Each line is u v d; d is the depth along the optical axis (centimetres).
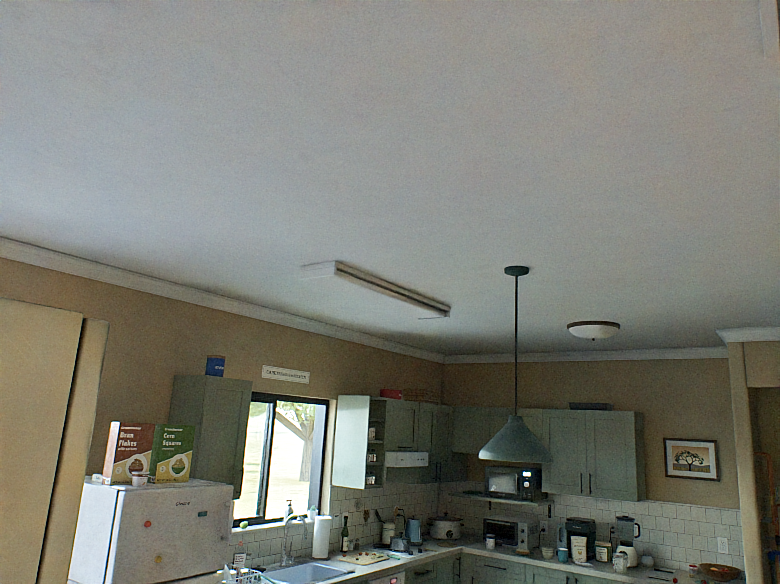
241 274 331.9
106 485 271.0
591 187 191.9
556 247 254.4
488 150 170.7
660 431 499.4
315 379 467.1
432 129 160.6
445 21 118.0
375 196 209.3
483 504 574.0
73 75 144.3
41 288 302.3
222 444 348.0
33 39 131.1
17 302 33.1
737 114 145.2
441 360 631.4
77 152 187.1
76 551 267.4
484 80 137.0
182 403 351.0
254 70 138.1
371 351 531.8
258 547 403.6
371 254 279.7
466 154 173.9
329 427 483.0
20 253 293.5
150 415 346.4
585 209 210.6
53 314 34.6
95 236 275.4
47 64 140.3
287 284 349.7
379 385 537.3
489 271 297.7
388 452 478.0
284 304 409.4
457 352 606.4
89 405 36.1
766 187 184.8
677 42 120.4
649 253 255.5
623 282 304.4
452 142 167.2
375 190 204.0
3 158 194.7
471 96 143.8
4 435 32.0
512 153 171.8
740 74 129.6
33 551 32.7
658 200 199.3
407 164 182.6
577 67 130.3
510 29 119.3
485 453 263.4
